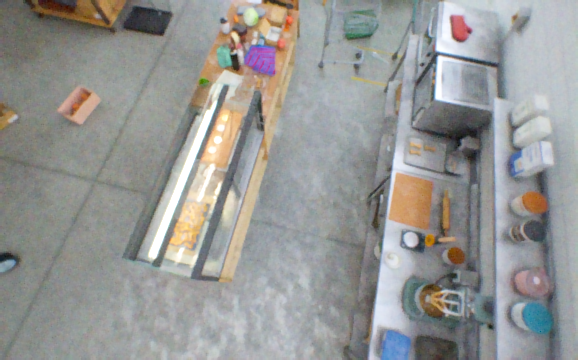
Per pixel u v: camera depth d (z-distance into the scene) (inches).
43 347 107.18
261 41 113.43
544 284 59.11
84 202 126.67
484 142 96.22
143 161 134.30
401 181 96.77
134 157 134.86
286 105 147.57
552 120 70.27
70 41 157.37
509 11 99.86
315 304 115.35
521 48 88.60
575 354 52.51
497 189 68.07
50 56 153.44
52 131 138.14
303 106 147.70
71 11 156.62
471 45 96.51
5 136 136.43
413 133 103.46
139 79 150.18
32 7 156.95
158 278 116.82
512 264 62.11
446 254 85.81
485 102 87.90
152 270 117.80
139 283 115.93
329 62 152.87
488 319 60.69
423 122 99.54
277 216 127.31
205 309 113.42
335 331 112.22
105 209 125.90
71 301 112.85
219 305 114.08
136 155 135.24
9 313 110.71
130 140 137.84
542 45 79.82
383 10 173.24
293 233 124.93
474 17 101.08
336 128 143.83
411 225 91.64
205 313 112.92
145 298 114.09
